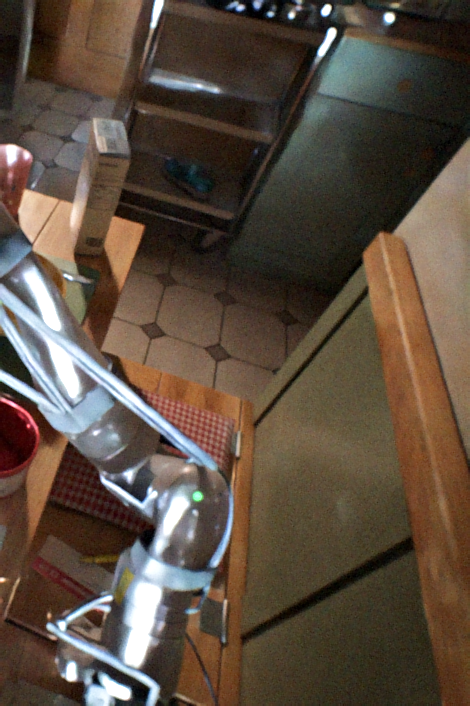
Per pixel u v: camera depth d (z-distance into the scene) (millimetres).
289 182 1859
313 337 861
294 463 778
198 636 734
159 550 442
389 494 528
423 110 1576
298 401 844
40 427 600
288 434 836
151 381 1051
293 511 727
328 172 1791
